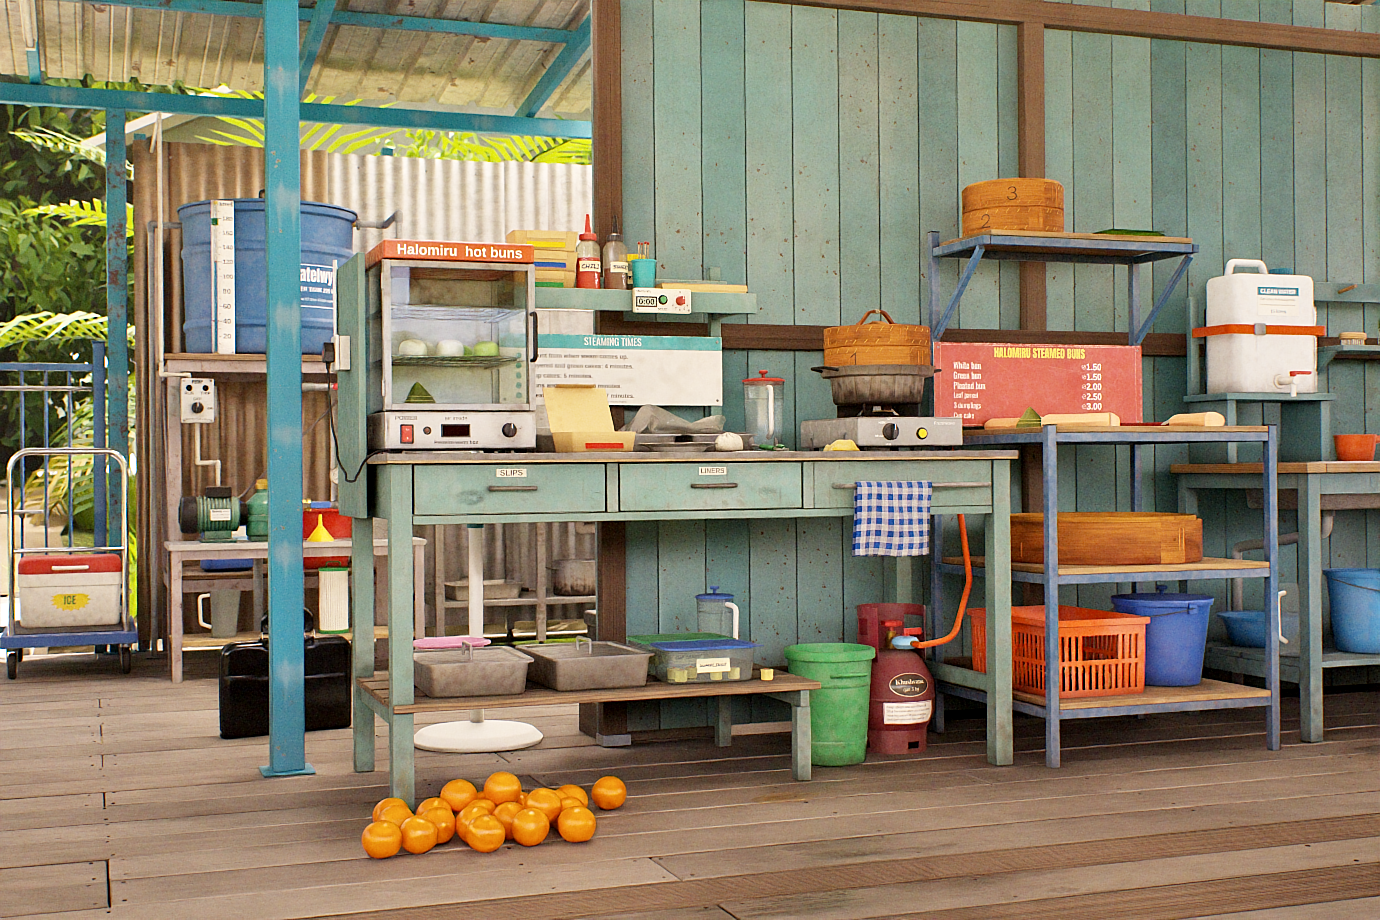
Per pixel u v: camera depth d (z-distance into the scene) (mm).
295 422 4174
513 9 6703
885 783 3959
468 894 2962
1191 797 3767
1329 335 5409
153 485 6782
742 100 4716
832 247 4809
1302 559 4513
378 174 7410
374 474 3953
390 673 3686
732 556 4696
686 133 4658
